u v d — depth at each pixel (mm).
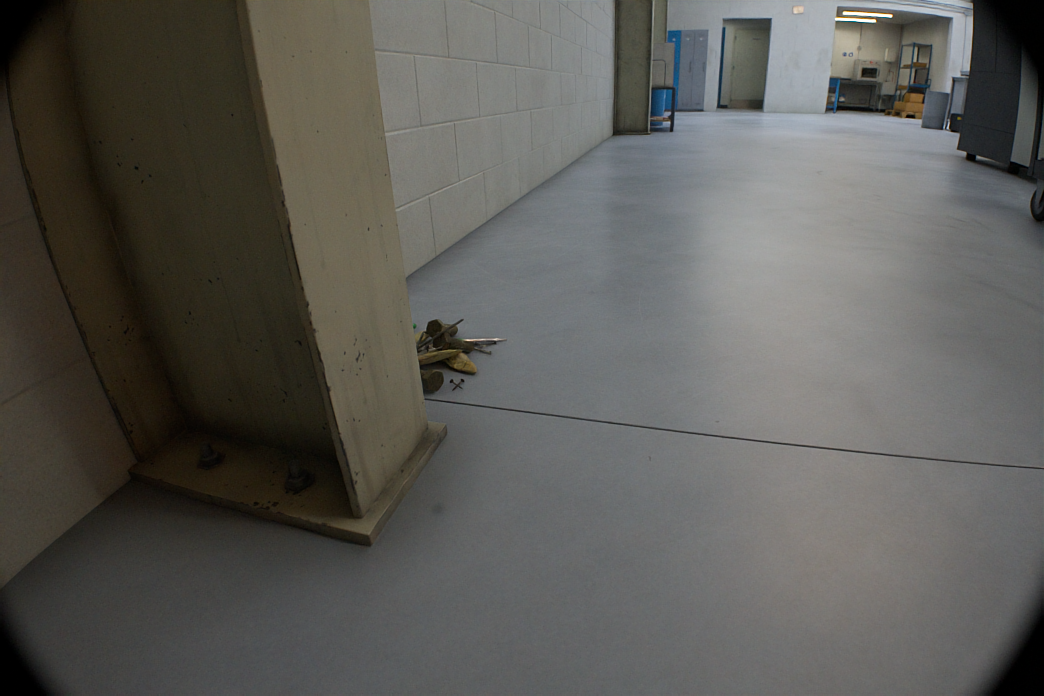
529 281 1404
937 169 3265
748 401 831
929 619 455
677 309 1185
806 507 613
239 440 756
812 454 702
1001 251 1540
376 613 511
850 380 871
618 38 5416
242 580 549
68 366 607
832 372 899
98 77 534
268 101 400
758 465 689
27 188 528
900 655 427
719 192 2460
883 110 14051
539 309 1221
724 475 676
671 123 5972
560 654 465
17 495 543
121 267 655
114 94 539
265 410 705
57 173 551
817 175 2918
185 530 617
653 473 687
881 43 13265
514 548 583
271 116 406
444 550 585
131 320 678
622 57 5495
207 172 551
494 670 453
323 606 519
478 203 1967
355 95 513
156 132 546
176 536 608
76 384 619
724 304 1200
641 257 1556
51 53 508
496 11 1949
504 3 2021
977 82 3627
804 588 509
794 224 1865
